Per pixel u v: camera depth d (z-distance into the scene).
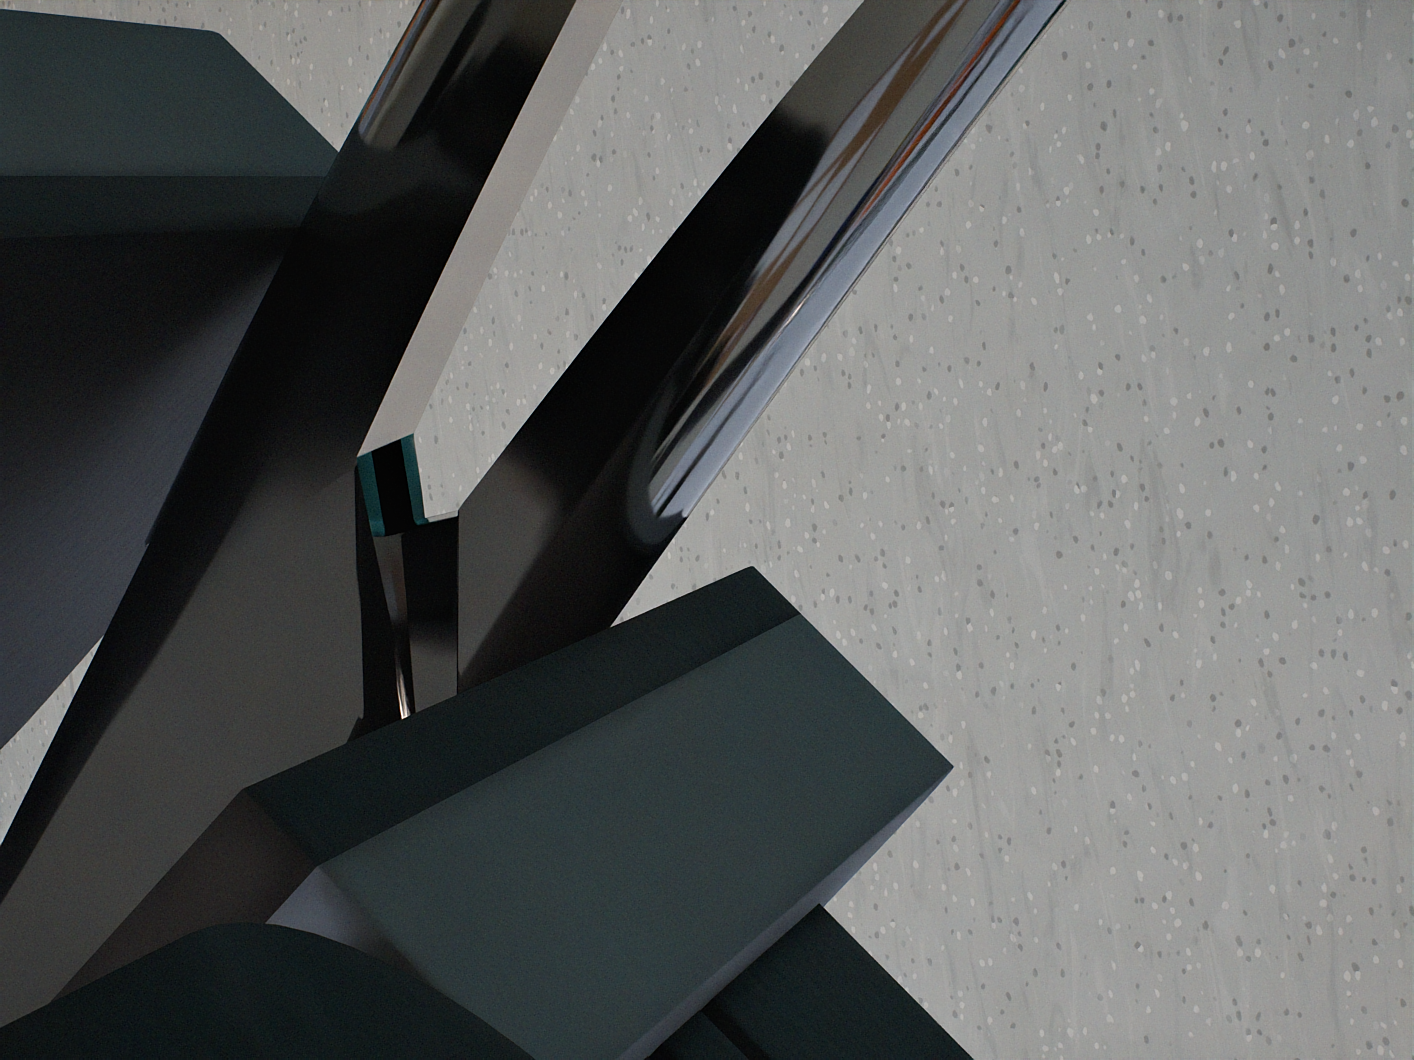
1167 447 1.366
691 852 0.068
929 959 1.506
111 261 0.072
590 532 0.079
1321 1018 1.331
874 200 0.078
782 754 0.077
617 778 0.068
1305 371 1.307
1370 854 1.304
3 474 0.078
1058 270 1.404
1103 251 1.383
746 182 0.078
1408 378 1.268
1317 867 1.326
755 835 0.071
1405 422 1.271
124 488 0.086
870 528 1.510
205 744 0.082
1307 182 1.297
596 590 0.080
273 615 0.081
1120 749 1.403
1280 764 1.335
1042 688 1.435
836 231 0.078
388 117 0.079
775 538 1.561
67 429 0.079
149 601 0.082
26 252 0.068
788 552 1.555
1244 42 1.315
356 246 0.080
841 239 0.078
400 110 0.079
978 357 1.446
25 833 0.084
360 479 0.080
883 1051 0.080
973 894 1.480
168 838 0.083
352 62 1.793
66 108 0.075
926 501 1.480
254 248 0.079
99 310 0.074
